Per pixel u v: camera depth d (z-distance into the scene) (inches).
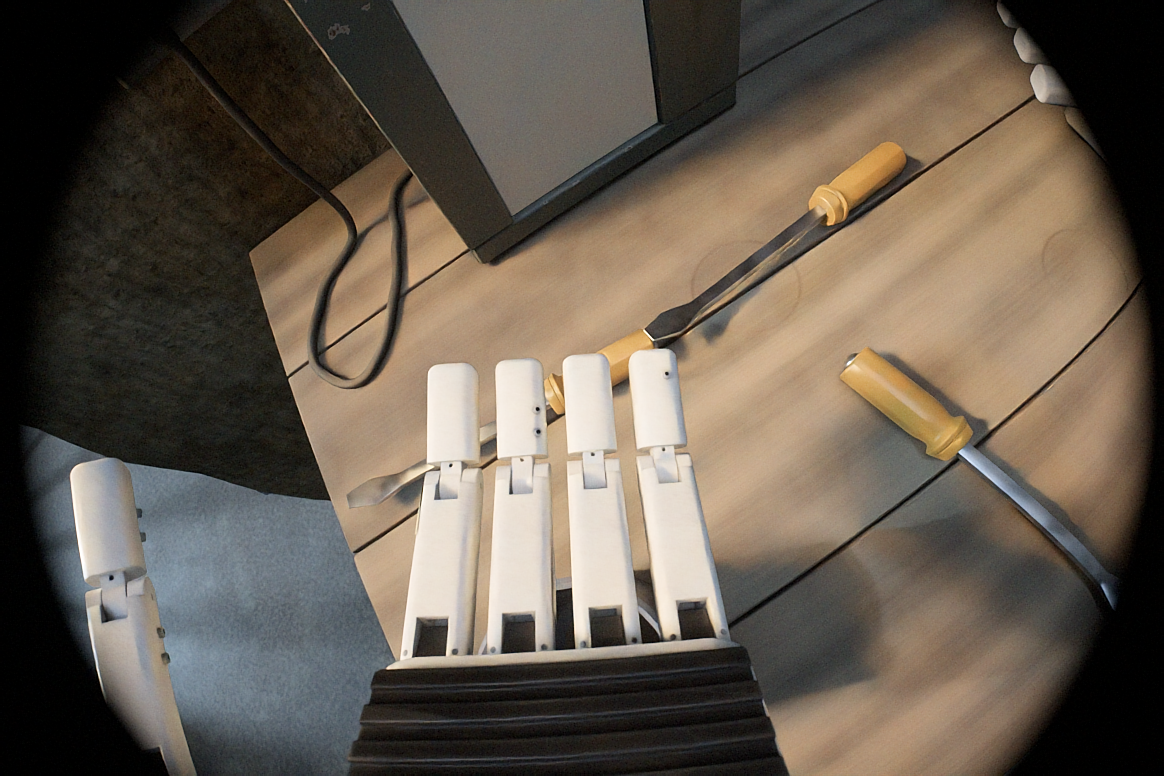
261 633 48.91
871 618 9.17
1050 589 8.48
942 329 10.54
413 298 13.92
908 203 11.63
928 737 8.24
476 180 11.05
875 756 8.36
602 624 4.40
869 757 8.38
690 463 5.34
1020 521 9.02
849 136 12.57
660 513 4.93
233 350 19.58
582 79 10.53
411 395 12.94
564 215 13.68
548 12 8.86
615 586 4.49
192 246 15.15
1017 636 8.39
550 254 13.37
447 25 8.12
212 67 11.51
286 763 44.00
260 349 20.41
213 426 22.16
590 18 9.39
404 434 12.63
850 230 11.74
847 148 12.47
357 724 43.94
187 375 19.09
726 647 3.80
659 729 3.10
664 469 5.32
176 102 11.62
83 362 15.53
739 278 11.11
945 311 10.64
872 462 10.05
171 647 50.73
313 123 14.40
